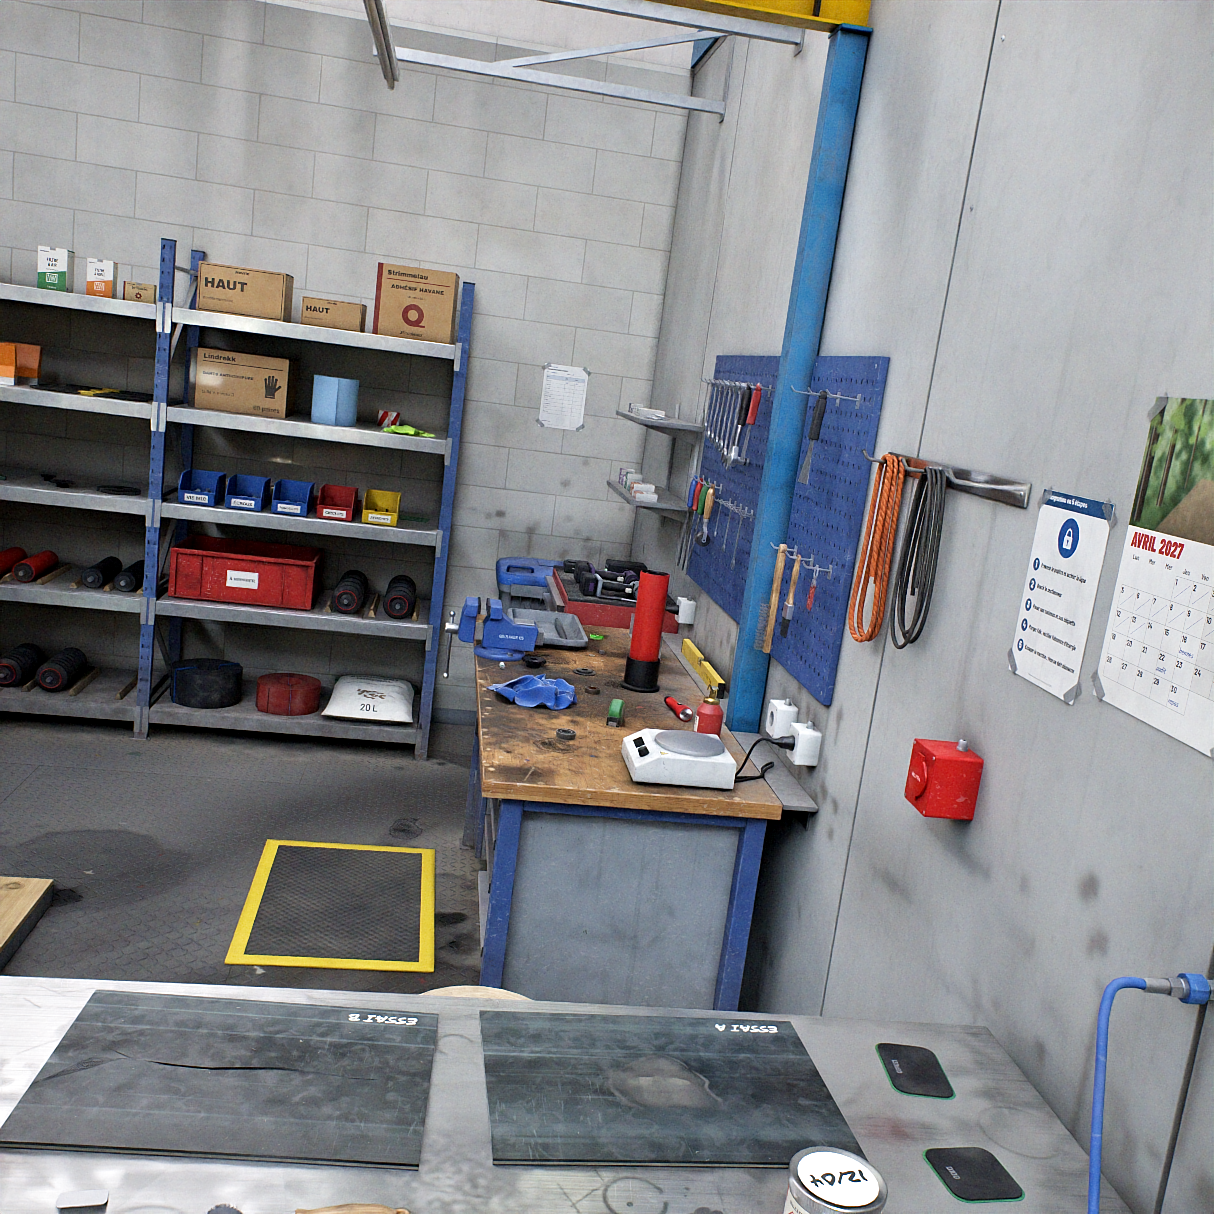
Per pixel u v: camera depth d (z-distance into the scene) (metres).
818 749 2.870
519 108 5.502
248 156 5.405
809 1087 1.631
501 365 5.720
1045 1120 1.647
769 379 3.591
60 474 5.517
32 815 4.364
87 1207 1.266
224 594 5.277
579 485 5.881
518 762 2.876
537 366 5.742
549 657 3.949
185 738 5.353
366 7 3.824
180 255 5.453
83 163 5.331
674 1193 1.399
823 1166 1.292
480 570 5.905
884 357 2.669
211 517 5.112
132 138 5.334
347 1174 1.361
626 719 3.353
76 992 1.651
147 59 5.280
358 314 5.178
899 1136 1.565
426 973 3.608
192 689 5.324
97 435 5.564
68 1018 1.589
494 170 5.542
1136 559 1.656
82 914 3.704
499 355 5.710
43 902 3.660
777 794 2.890
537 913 2.897
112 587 5.263
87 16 5.220
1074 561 1.812
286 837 4.445
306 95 5.384
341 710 5.374
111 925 3.660
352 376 5.648
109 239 5.404
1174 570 1.570
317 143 5.428
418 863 4.343
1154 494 1.630
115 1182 1.306
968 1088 1.698
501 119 5.502
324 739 5.573
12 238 5.357
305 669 5.899
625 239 5.674
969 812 2.053
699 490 4.254
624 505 5.928
